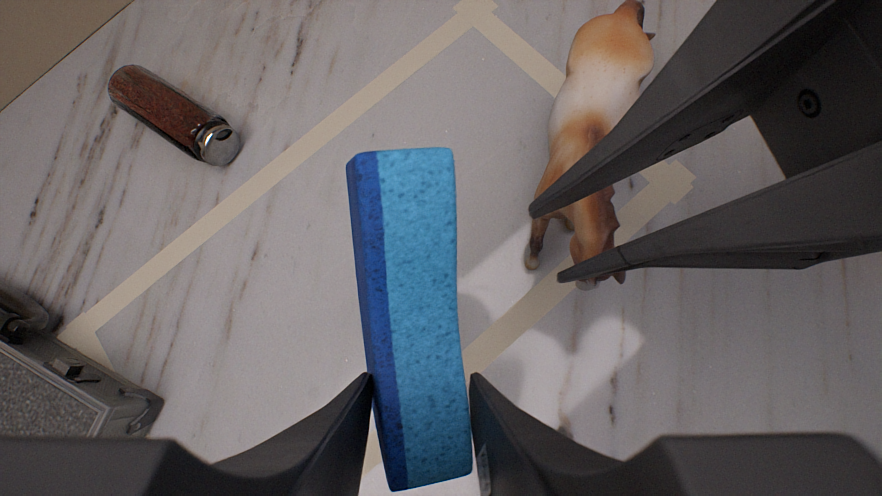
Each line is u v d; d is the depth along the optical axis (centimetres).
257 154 41.5
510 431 9.3
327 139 40.8
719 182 35.0
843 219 8.4
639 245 11.8
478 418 12.8
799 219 9.0
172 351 38.3
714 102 11.1
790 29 8.7
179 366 37.9
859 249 11.2
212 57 44.8
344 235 38.5
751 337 32.2
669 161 36.0
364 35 42.8
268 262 38.9
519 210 36.8
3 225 43.9
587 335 33.9
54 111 46.3
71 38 46.9
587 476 5.4
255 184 40.8
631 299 34.0
